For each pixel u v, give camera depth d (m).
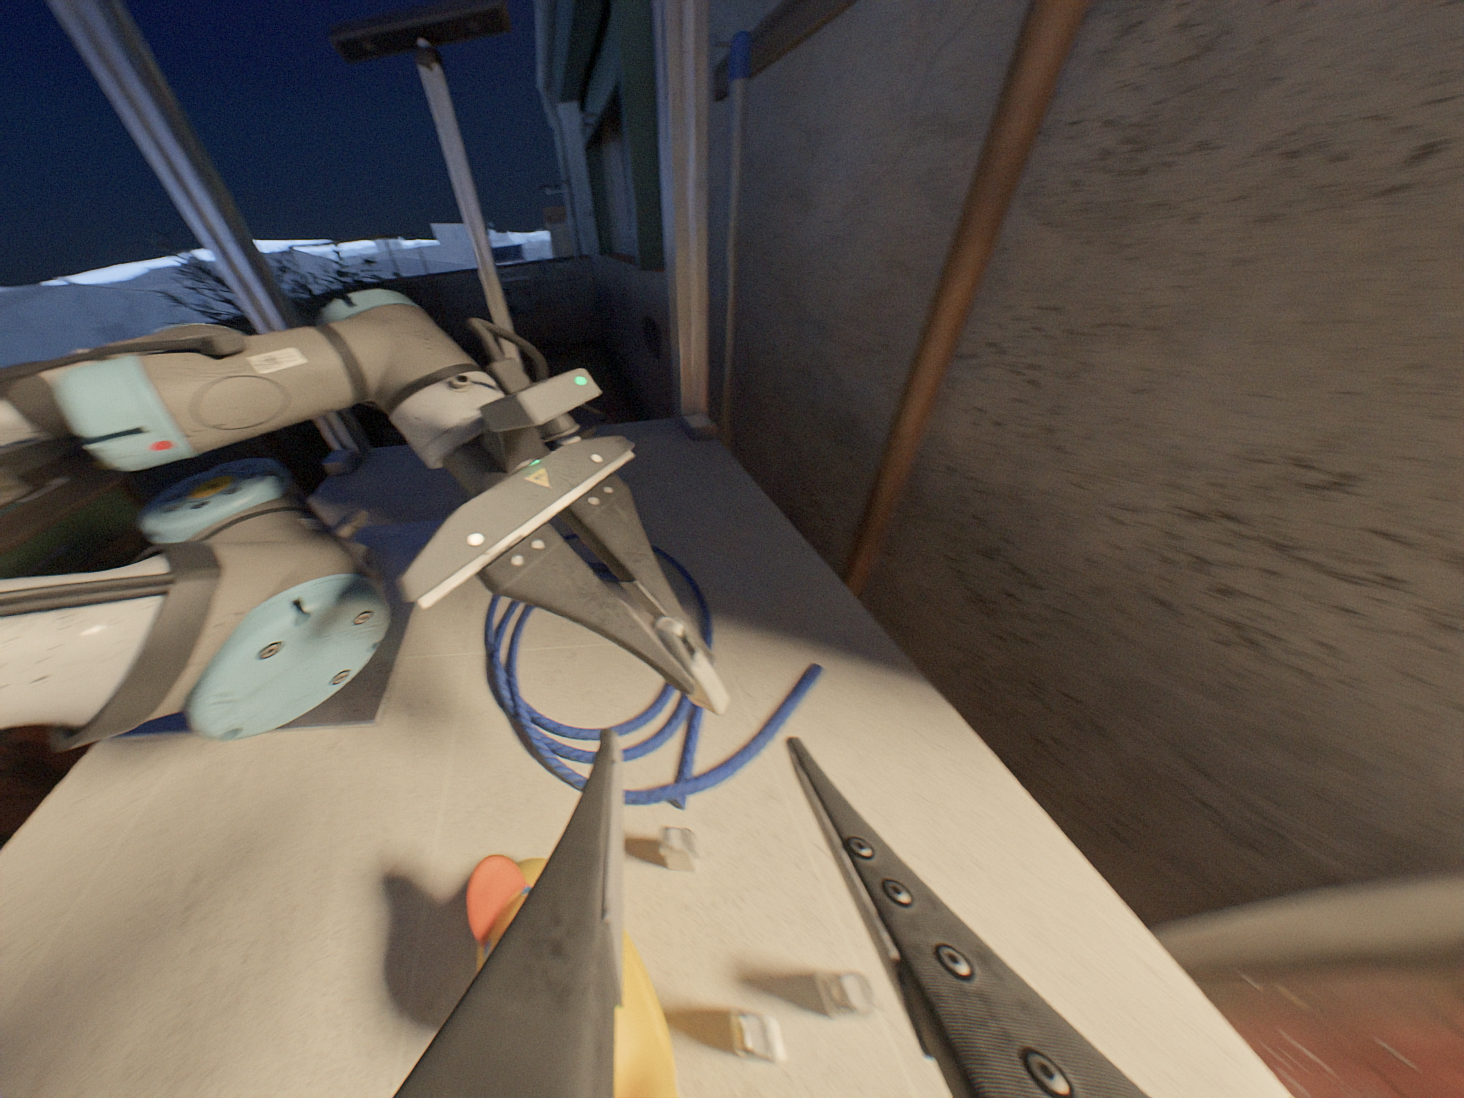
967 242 0.290
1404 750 0.196
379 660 0.311
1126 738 0.306
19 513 0.846
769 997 0.163
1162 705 0.282
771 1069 0.149
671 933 0.180
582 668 0.294
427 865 0.209
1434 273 0.167
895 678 0.263
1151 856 0.305
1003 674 0.397
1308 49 0.183
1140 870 0.314
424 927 0.190
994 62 0.301
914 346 0.421
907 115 0.376
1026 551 0.352
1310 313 0.196
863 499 0.555
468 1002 0.063
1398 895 0.237
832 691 0.261
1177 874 0.291
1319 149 0.186
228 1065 0.163
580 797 0.097
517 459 0.179
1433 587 0.181
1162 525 0.264
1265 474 0.220
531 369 3.108
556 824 0.218
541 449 0.191
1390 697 0.196
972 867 0.187
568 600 0.159
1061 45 0.228
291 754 0.265
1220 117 0.210
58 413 0.197
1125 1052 0.144
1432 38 0.158
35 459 1.074
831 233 0.506
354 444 0.619
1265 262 0.205
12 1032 0.177
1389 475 0.186
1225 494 0.235
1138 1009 0.151
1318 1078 0.440
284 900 0.204
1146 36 0.228
